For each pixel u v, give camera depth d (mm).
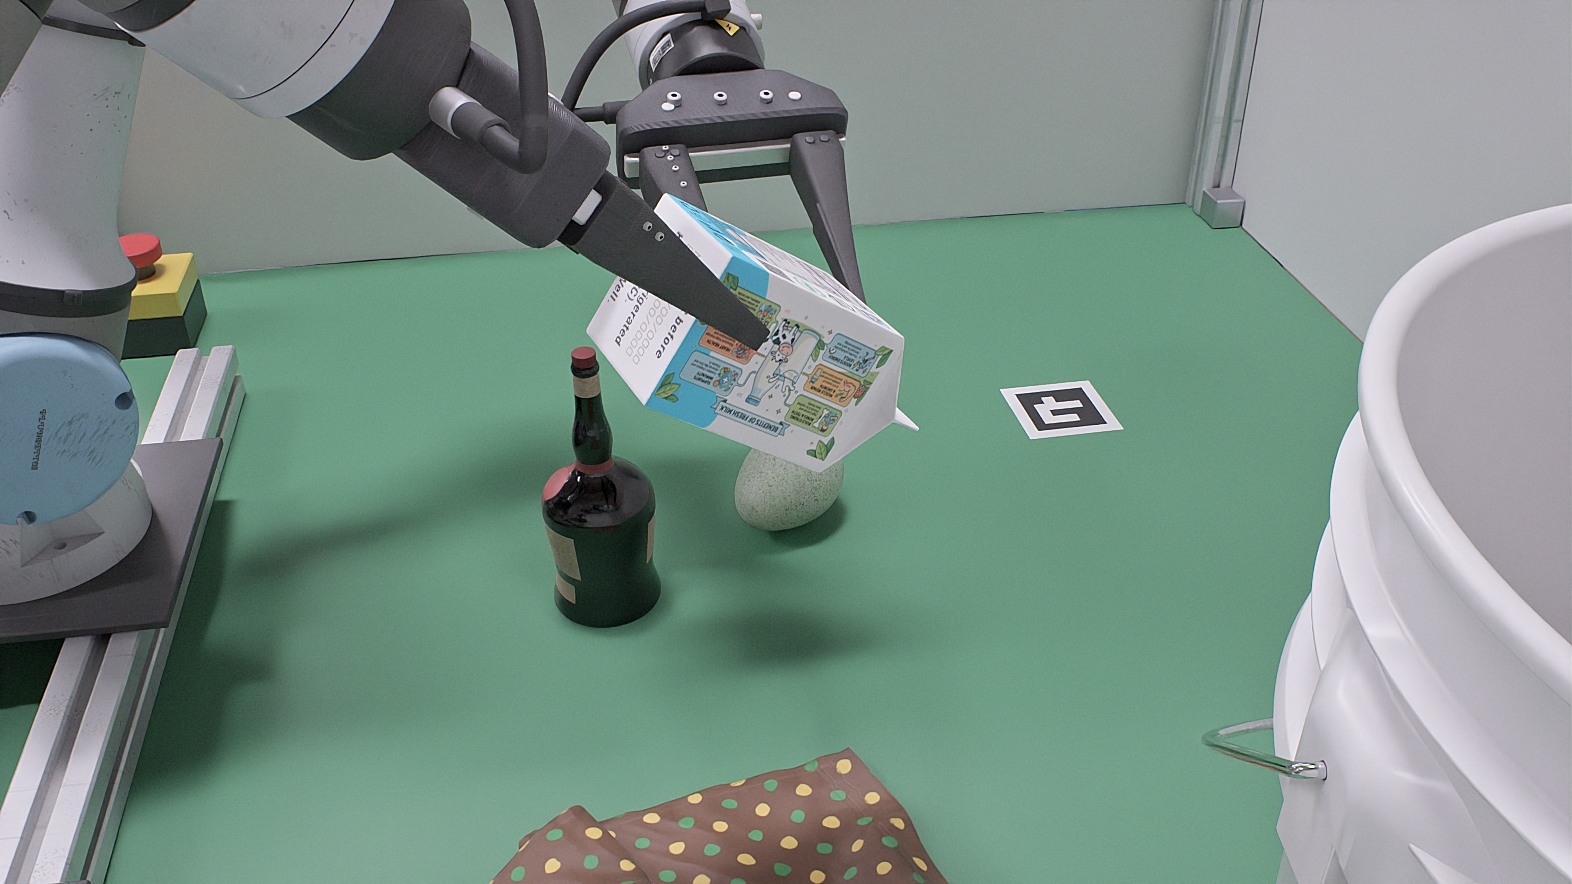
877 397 528
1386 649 280
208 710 744
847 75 1187
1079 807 686
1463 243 362
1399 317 328
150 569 771
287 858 660
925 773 706
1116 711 742
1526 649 233
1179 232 1249
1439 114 954
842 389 514
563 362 1056
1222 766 708
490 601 821
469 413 996
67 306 593
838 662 776
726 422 498
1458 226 945
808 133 640
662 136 628
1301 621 375
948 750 719
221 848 665
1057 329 1097
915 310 1124
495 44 1126
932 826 677
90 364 601
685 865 653
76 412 606
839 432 524
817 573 842
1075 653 781
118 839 668
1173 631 796
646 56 674
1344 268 1094
